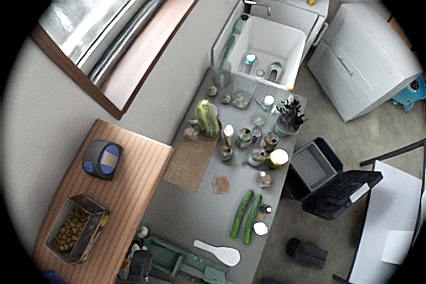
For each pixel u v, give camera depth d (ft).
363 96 4.862
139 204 1.136
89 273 1.008
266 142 2.597
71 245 0.972
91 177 1.186
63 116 1.050
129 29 1.714
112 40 1.649
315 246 4.363
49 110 0.945
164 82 2.106
